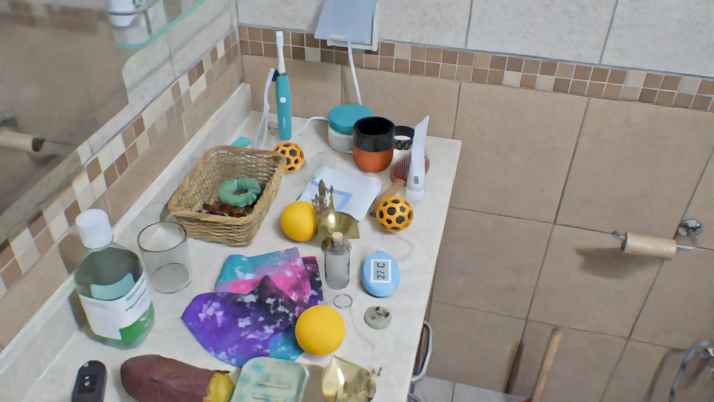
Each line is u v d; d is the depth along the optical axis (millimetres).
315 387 822
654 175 1270
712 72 1119
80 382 802
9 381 768
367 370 781
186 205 1071
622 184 1301
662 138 1218
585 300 1519
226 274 973
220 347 857
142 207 1015
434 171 1232
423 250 1043
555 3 1116
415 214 1121
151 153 1045
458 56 1223
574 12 1117
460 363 1779
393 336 893
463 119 1303
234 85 1337
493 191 1394
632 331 1541
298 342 844
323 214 1016
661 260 1392
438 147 1304
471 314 1648
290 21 1268
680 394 1631
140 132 1001
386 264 981
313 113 1389
